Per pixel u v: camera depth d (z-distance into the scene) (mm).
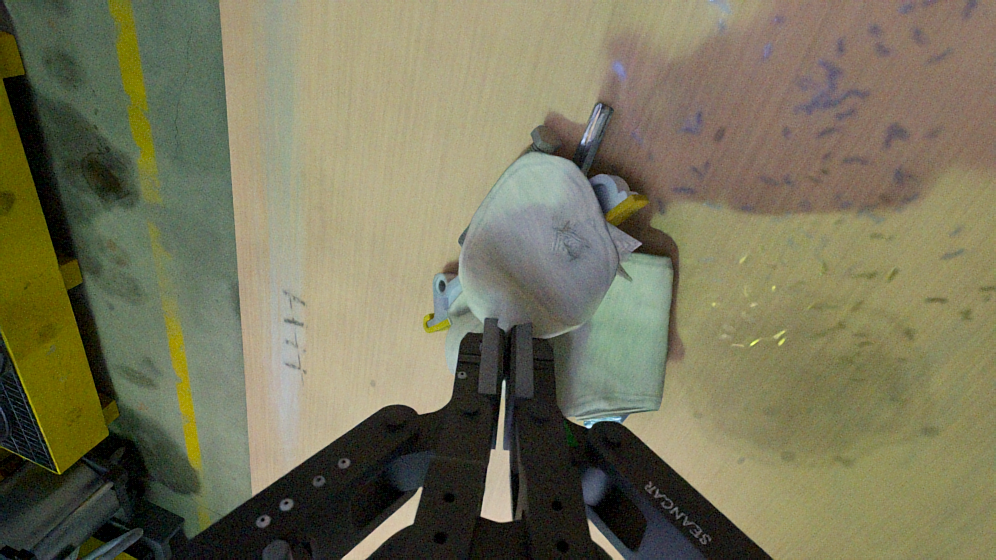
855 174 191
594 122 203
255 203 284
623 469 131
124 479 2273
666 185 213
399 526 401
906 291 206
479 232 222
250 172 274
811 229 205
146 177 1555
